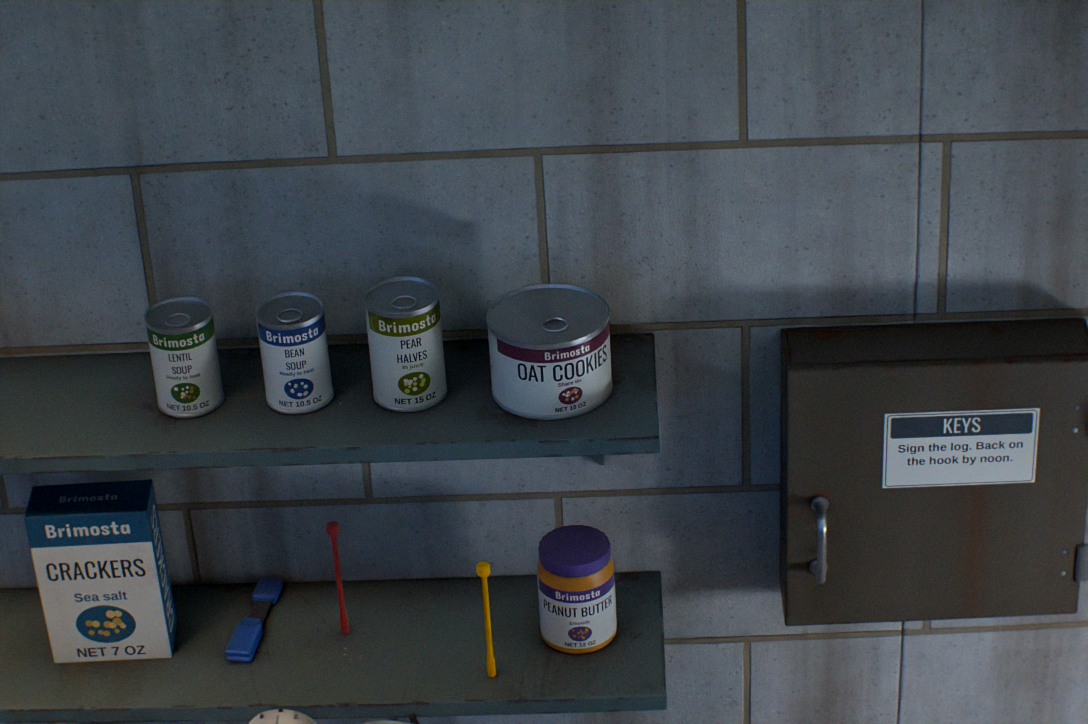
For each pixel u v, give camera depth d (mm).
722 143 2286
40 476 2511
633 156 2296
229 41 2243
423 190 2321
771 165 2296
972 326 2368
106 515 2365
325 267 2369
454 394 2313
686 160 2296
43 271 2380
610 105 2268
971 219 2320
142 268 2375
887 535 2414
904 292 2365
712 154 2292
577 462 2482
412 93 2267
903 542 2418
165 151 2306
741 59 2239
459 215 2335
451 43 2239
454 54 2245
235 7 2225
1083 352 2312
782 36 2225
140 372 2386
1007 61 2230
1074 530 2406
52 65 2260
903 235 2332
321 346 2277
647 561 2545
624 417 2258
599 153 2295
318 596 2543
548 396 2248
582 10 2218
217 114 2284
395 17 2227
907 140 2278
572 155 2297
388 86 2264
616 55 2241
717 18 2218
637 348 2369
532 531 2529
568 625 2407
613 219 2332
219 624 2508
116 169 2318
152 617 2433
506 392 2268
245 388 2346
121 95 2276
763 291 2369
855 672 2618
